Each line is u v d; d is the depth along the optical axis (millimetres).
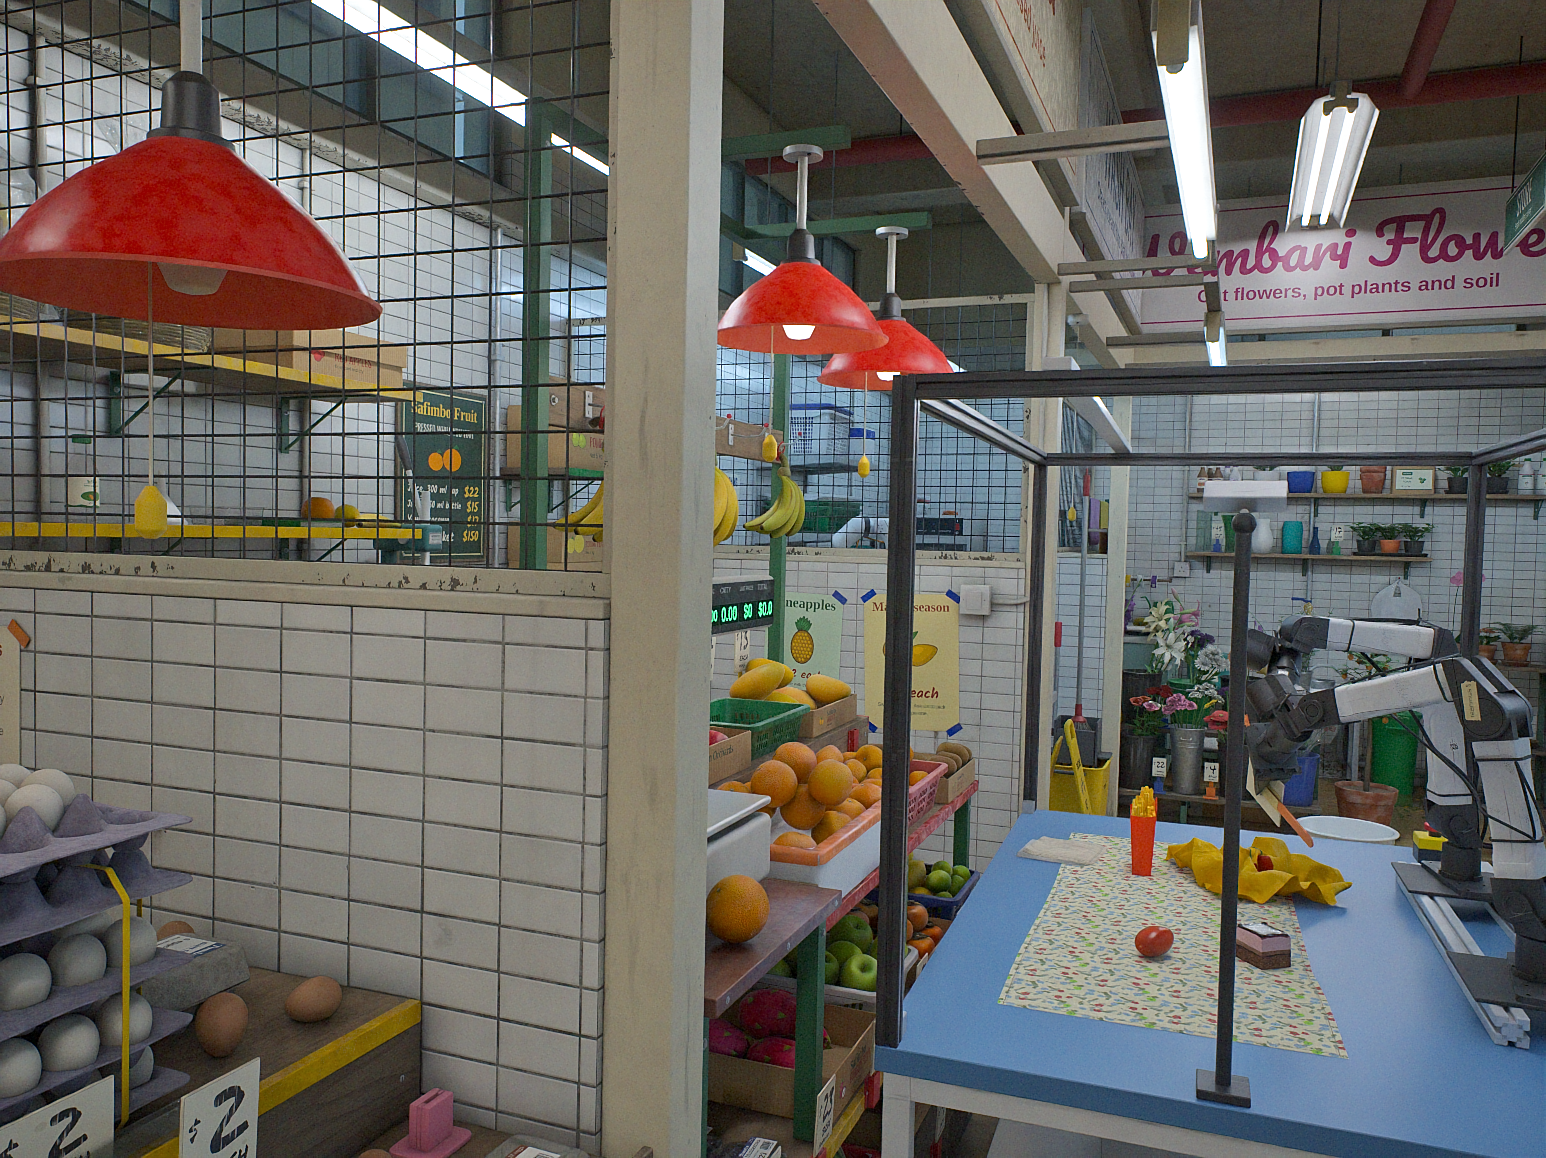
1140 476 7282
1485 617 6620
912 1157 1556
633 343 1178
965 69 2220
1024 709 3529
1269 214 5382
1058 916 2063
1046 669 3501
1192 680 6063
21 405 2305
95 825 998
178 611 1407
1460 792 2147
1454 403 6642
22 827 952
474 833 1257
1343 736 6907
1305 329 5333
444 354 3498
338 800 1325
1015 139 2297
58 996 937
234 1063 1119
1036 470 2820
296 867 1351
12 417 1570
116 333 2229
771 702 2550
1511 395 6540
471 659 1252
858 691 3713
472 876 1260
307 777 1341
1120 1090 1425
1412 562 6745
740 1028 1902
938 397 1474
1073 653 5709
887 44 1803
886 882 1517
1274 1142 1369
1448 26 4639
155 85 2546
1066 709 5730
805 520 5676
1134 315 5107
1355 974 1826
